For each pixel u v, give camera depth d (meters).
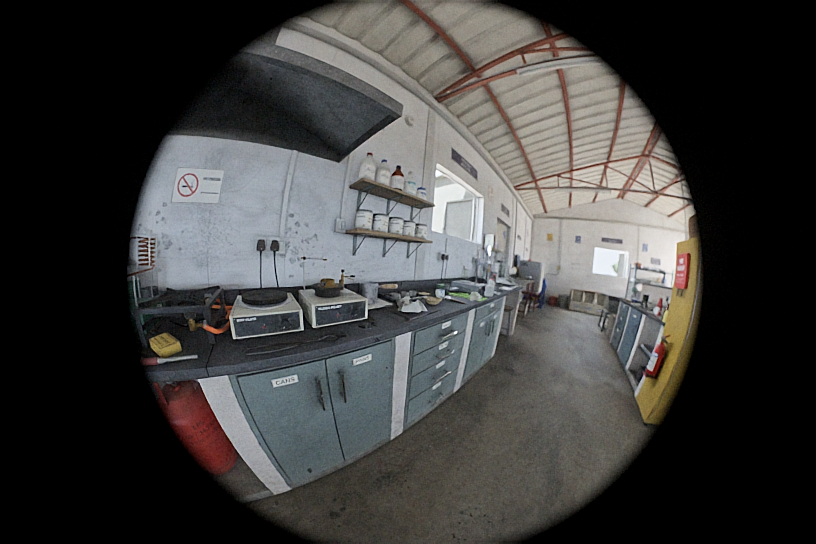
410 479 0.641
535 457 0.694
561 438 0.781
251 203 0.721
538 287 4.220
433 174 1.708
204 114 0.355
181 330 0.349
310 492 0.449
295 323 0.589
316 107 0.645
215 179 0.540
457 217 2.928
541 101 1.372
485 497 0.502
